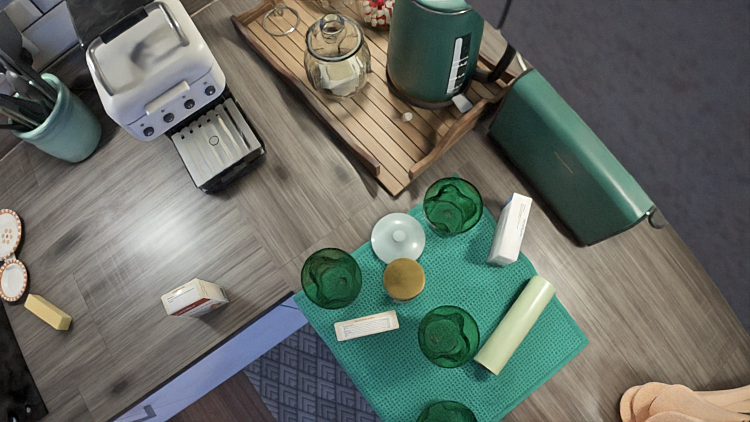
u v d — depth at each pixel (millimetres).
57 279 697
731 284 185
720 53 129
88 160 766
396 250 682
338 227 716
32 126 625
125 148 770
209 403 1461
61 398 632
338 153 754
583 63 200
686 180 181
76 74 767
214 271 698
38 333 667
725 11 118
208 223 723
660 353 634
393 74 722
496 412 619
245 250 708
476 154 747
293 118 776
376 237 693
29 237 722
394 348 654
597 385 625
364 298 678
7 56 519
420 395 631
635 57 168
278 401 1455
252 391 1474
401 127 753
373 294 679
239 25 792
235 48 827
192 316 647
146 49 456
